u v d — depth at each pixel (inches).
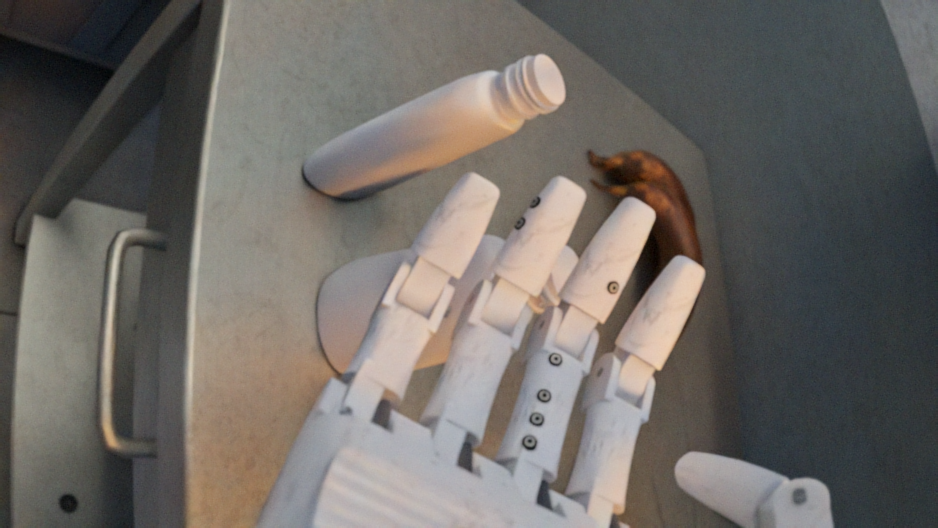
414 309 5.66
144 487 12.95
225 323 10.14
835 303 27.11
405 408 12.86
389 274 10.38
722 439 26.70
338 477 3.32
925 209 24.76
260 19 11.95
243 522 9.49
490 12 18.85
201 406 9.46
